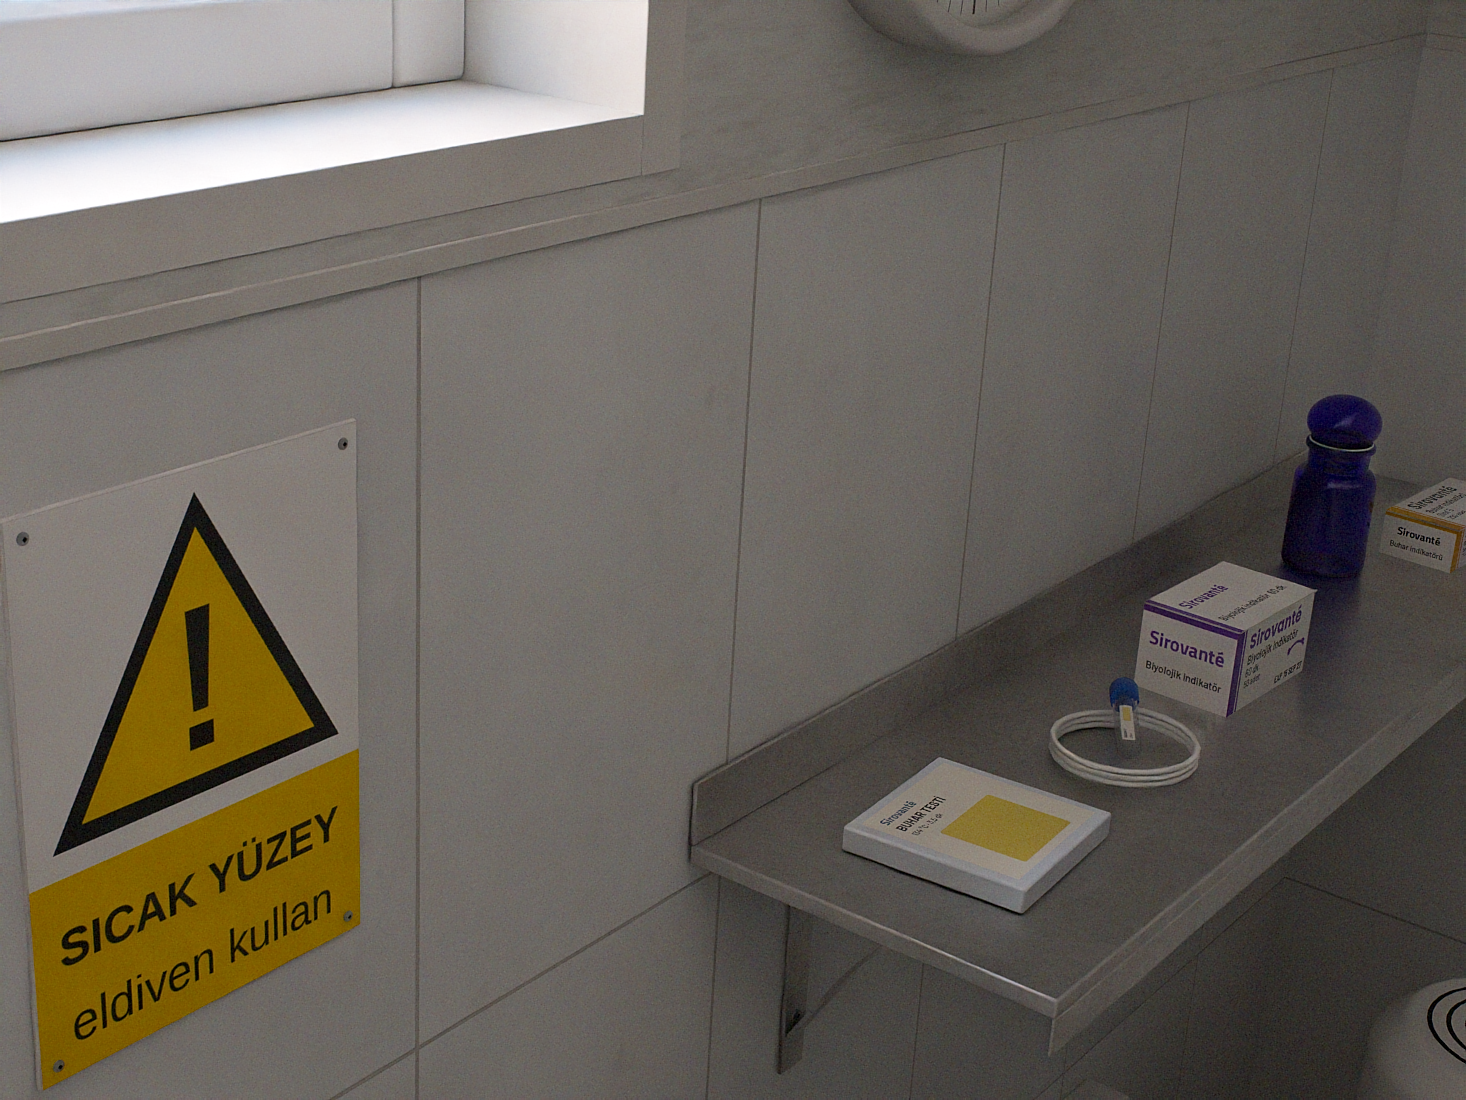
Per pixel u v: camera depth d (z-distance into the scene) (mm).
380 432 960
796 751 1308
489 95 1071
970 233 1323
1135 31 1425
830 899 1197
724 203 1112
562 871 1158
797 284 1189
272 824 966
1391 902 2071
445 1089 1126
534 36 1075
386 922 1052
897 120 1226
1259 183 1647
